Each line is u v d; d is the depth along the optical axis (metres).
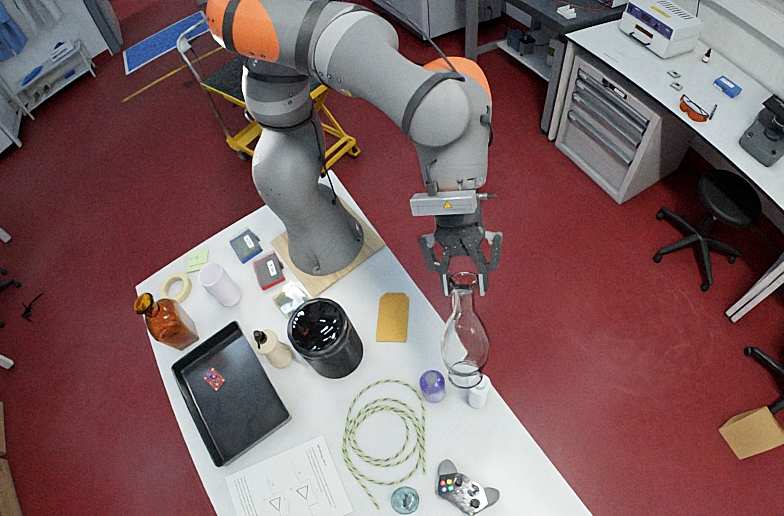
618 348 1.969
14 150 2.702
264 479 0.993
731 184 1.826
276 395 1.047
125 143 2.603
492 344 1.969
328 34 0.536
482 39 3.066
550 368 1.924
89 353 1.888
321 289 1.220
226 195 2.345
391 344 1.163
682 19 1.706
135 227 2.251
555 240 2.223
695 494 1.673
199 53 3.099
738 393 1.872
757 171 1.503
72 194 2.398
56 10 2.439
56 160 2.578
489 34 3.104
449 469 0.992
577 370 1.921
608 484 1.702
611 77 1.872
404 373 1.129
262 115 0.755
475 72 0.564
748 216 1.743
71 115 2.841
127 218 2.283
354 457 1.030
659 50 1.782
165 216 2.283
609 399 1.863
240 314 1.192
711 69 1.815
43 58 2.713
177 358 1.126
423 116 0.531
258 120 0.778
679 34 1.697
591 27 1.915
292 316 0.986
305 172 0.919
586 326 2.015
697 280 2.140
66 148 2.635
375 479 1.009
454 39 3.060
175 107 2.756
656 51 1.800
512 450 1.047
